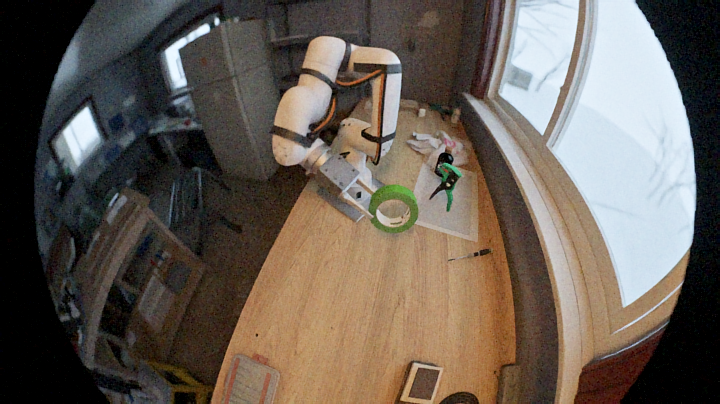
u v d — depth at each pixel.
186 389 0.387
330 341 0.383
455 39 1.316
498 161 0.741
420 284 0.489
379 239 0.593
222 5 1.190
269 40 1.298
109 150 1.399
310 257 0.546
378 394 0.289
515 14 0.538
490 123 0.762
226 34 0.929
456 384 0.287
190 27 1.361
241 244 1.481
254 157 1.746
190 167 2.284
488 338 0.360
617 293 0.127
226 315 1.039
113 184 1.694
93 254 0.340
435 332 0.393
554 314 0.268
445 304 0.444
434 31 1.315
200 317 0.976
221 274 1.264
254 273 1.309
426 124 1.162
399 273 0.514
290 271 0.511
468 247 0.564
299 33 1.514
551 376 0.168
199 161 2.142
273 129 0.357
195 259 1.103
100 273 0.301
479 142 0.970
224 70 1.115
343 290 0.479
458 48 1.362
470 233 0.601
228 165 1.923
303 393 0.281
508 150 0.601
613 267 0.163
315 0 1.247
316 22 1.419
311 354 0.356
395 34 1.416
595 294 0.189
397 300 0.460
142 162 2.125
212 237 1.502
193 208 1.192
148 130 2.123
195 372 0.649
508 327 0.369
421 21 1.274
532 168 0.530
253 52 1.284
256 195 1.898
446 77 1.602
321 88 0.363
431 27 1.294
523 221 0.515
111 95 1.186
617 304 0.114
